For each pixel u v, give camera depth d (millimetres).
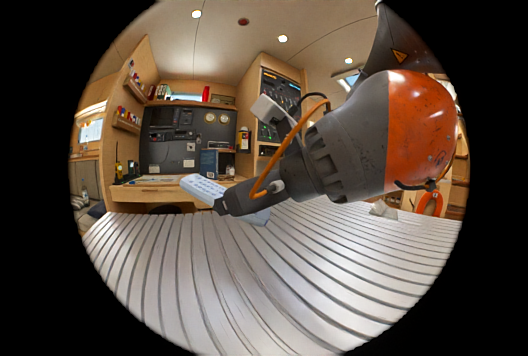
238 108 1216
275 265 203
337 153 77
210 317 59
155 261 124
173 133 904
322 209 505
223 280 147
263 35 553
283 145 61
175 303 57
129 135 504
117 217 166
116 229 121
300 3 200
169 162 912
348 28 299
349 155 71
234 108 1172
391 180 58
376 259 152
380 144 56
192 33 376
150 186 462
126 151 486
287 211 497
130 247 110
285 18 362
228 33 491
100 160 185
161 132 812
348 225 342
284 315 85
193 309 62
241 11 284
